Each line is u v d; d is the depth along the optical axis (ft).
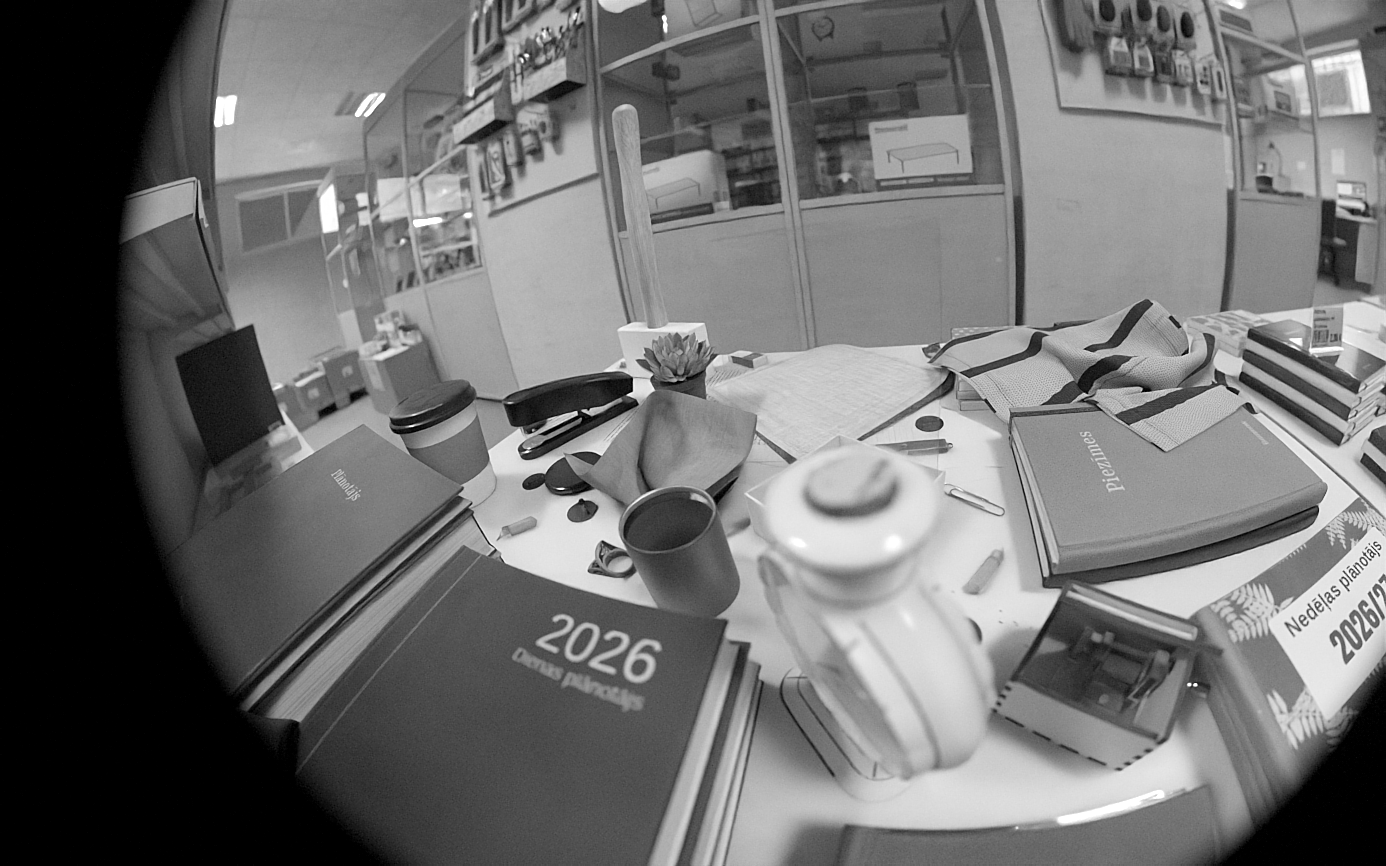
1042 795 0.180
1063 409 0.826
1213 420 0.584
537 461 1.061
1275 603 0.178
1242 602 0.219
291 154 5.998
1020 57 3.192
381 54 5.373
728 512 0.825
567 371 5.552
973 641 0.215
